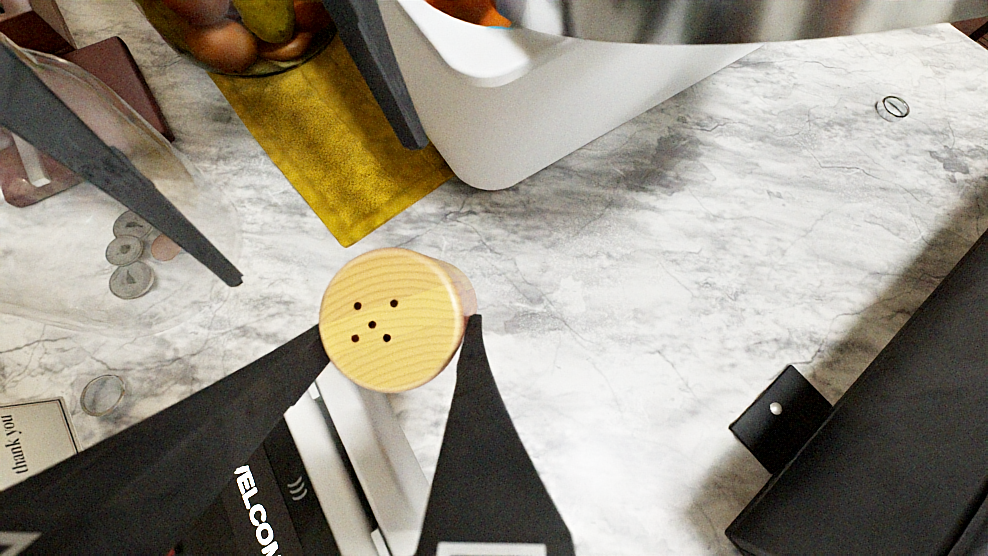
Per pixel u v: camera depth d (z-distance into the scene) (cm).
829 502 18.2
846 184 30.2
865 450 19.3
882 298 27.2
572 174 29.1
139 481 7.0
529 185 28.6
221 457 9.0
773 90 32.9
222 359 23.4
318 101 29.5
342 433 16.5
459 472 7.1
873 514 16.1
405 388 13.1
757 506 21.3
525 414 23.4
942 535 13.6
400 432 21.2
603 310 25.8
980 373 18.3
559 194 28.5
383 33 13.0
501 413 8.9
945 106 33.4
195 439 8.3
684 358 25.0
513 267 26.4
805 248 28.1
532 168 26.8
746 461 23.2
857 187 30.1
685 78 29.0
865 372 24.7
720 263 27.4
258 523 16.6
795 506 19.4
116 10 31.8
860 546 15.4
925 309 25.9
